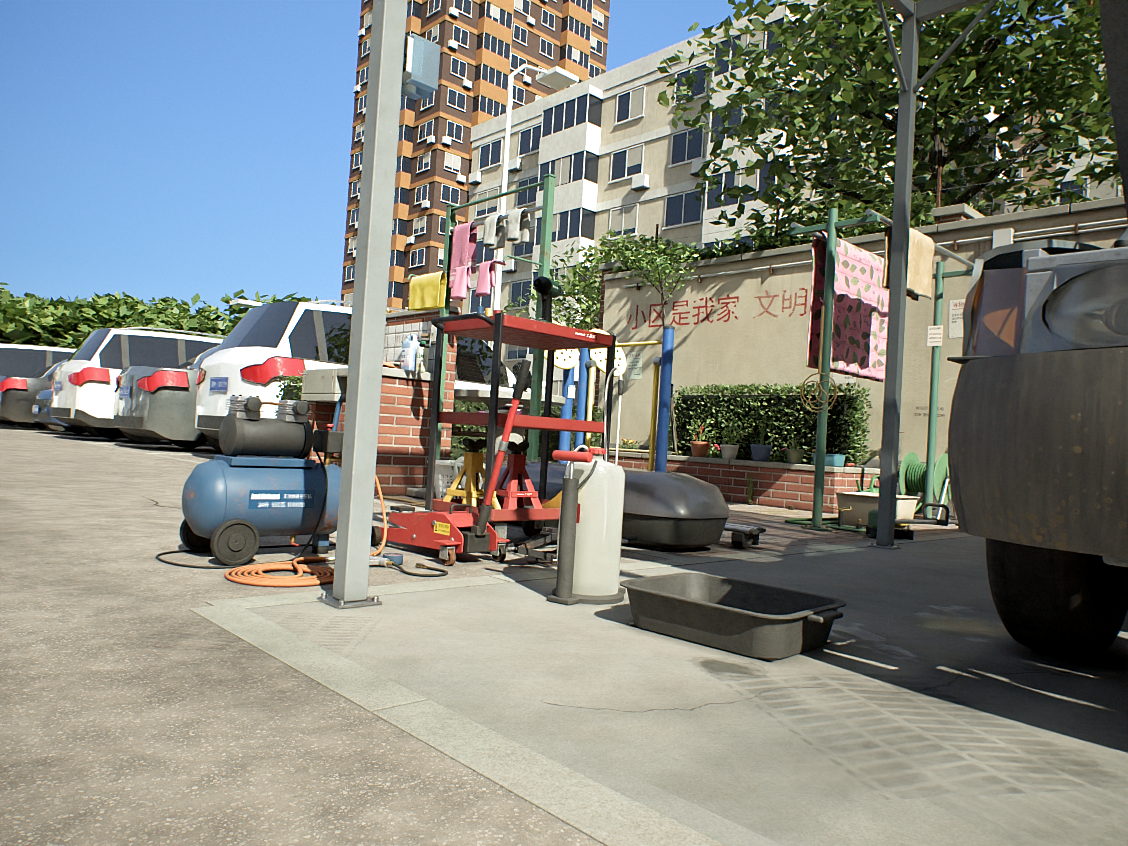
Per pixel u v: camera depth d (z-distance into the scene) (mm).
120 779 889
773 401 6822
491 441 2727
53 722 1039
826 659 1608
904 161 3791
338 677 1292
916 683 1474
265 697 1183
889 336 3791
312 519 2444
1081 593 1593
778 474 6151
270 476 2365
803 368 6956
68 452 7842
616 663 1484
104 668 1272
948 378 6063
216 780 901
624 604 2039
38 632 1454
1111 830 914
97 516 3133
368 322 1847
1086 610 1613
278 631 1555
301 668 1327
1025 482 1223
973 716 1300
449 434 5293
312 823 817
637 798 921
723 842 830
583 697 1274
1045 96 6664
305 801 864
